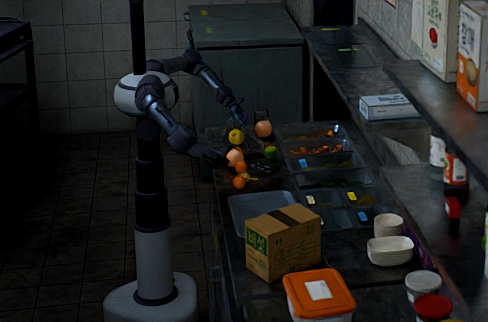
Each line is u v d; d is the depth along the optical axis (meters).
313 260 2.967
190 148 3.334
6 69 6.162
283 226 2.869
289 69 5.567
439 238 2.278
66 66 6.253
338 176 3.729
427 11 2.535
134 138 6.350
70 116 6.352
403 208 2.467
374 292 2.822
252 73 5.517
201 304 4.301
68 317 4.170
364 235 3.188
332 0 5.381
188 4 6.340
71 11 6.162
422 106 2.249
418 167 2.715
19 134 6.300
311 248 2.949
